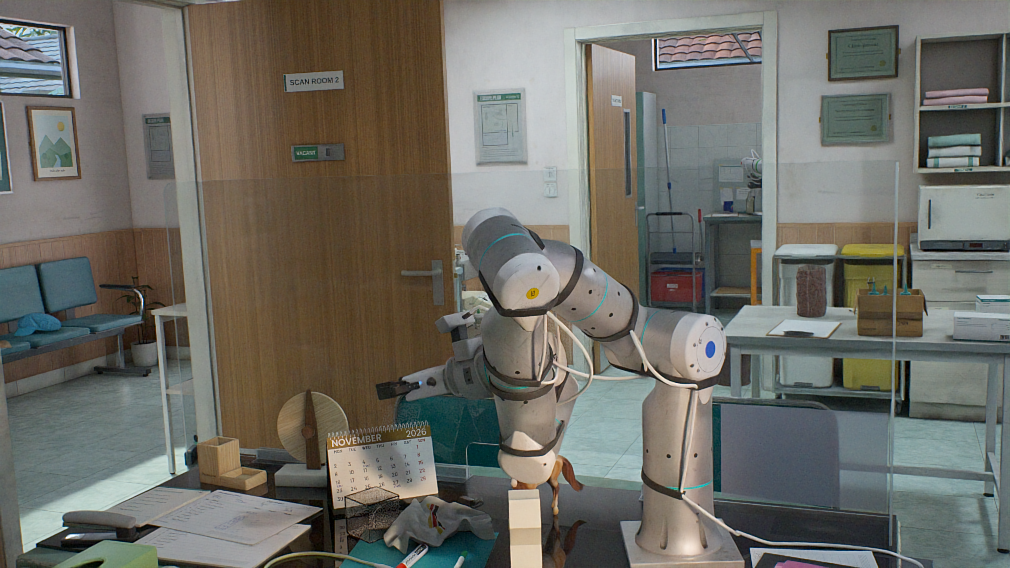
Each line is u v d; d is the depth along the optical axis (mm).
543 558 1770
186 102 4098
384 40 3772
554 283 1456
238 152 4020
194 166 4135
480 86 6231
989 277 4870
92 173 7030
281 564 1788
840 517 1907
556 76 6039
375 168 3860
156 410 5922
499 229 1498
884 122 5390
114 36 7207
